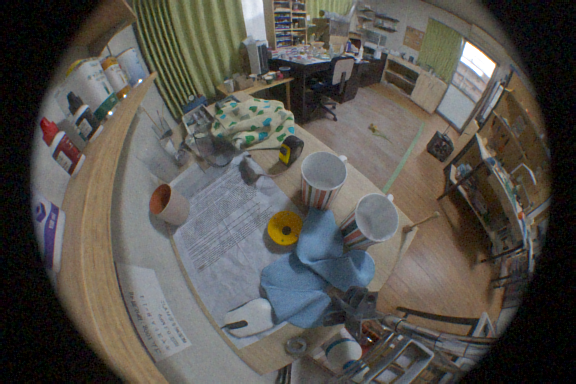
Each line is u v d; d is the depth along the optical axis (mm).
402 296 661
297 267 238
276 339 168
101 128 63
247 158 355
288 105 1457
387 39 1827
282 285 221
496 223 448
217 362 94
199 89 1141
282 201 321
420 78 1639
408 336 80
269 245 271
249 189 339
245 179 354
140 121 375
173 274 203
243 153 400
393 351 82
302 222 275
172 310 128
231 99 559
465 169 822
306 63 1030
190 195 334
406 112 1876
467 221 842
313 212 270
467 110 1310
